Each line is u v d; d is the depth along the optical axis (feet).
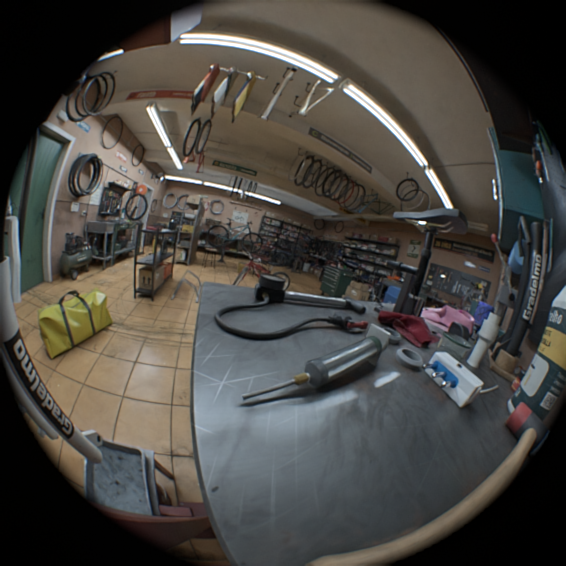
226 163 12.026
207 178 17.307
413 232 14.719
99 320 2.655
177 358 3.516
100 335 2.621
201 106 3.975
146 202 9.628
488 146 1.726
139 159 7.991
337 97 3.669
